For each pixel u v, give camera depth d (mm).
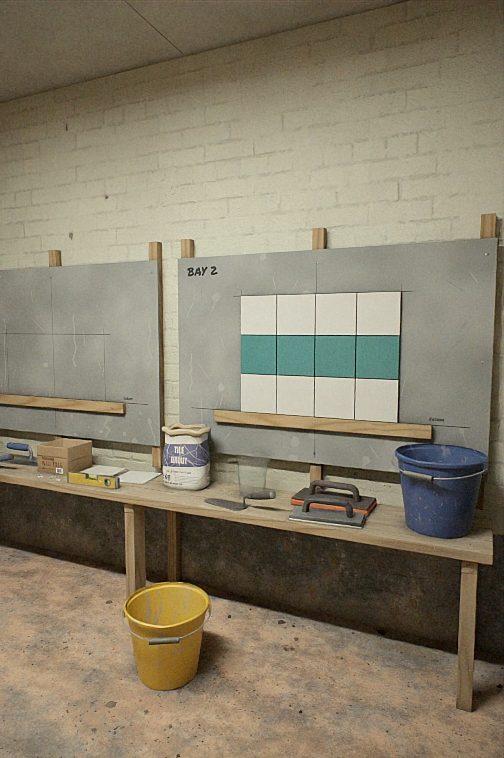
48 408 2525
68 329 2432
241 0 1757
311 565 2077
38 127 2471
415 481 1574
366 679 1685
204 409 2163
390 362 1823
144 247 2280
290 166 1977
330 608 2059
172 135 2176
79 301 2391
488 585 1808
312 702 1581
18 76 2287
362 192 1875
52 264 2455
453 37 1712
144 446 2369
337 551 2027
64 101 2395
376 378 1848
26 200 2541
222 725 1489
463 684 1540
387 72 1806
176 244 2212
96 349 2373
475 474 1509
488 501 1786
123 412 2317
